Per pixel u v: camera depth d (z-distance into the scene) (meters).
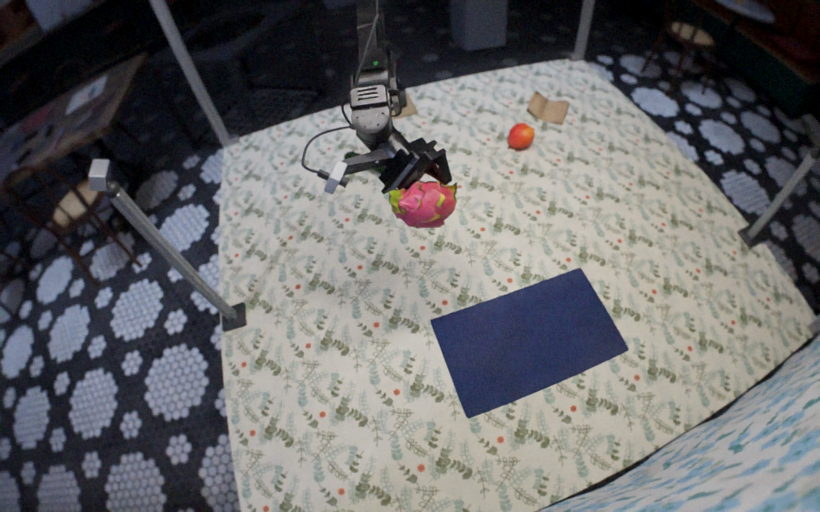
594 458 0.615
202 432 1.380
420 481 0.622
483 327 0.780
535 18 3.286
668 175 0.994
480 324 0.784
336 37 3.276
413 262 0.886
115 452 1.313
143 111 2.948
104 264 1.936
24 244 2.137
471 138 1.119
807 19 1.935
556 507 0.536
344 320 0.814
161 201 2.193
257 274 0.897
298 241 0.945
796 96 2.158
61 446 1.307
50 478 1.206
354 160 0.558
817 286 1.506
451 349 0.759
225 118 2.653
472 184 1.011
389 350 0.770
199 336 1.636
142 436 1.362
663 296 0.785
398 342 0.778
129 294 1.798
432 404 0.702
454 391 0.713
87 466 1.264
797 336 0.682
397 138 0.599
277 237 0.958
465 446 0.652
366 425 0.686
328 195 1.027
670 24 2.190
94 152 2.686
